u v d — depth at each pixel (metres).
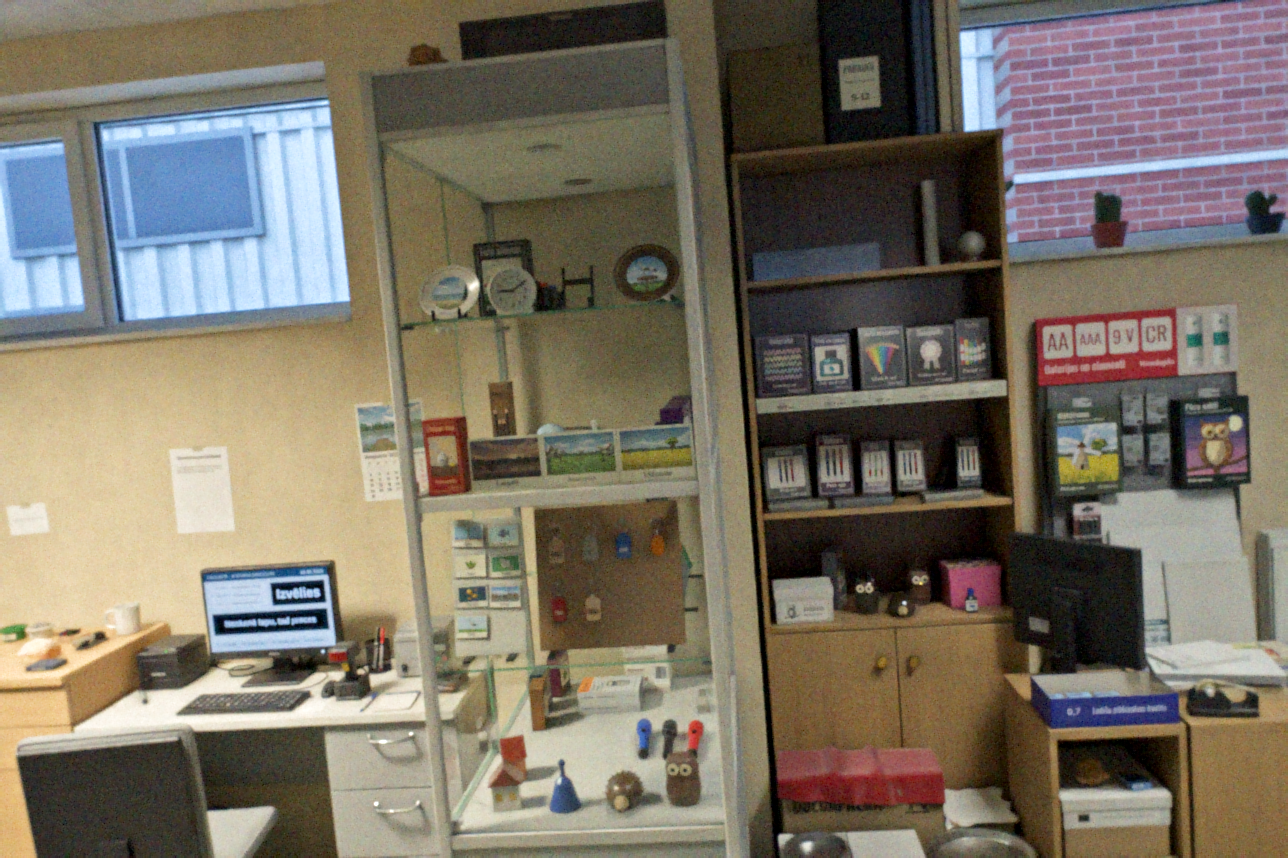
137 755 2.445
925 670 2.933
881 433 3.234
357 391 3.396
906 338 2.923
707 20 2.696
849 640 2.945
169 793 2.467
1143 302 3.144
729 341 2.773
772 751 3.388
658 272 1.951
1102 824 2.454
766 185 3.191
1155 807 2.438
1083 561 2.620
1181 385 3.088
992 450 3.088
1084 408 3.041
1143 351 3.084
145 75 3.356
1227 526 3.048
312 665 3.398
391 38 3.272
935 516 3.244
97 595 3.551
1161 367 3.084
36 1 3.065
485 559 2.061
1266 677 2.493
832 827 2.766
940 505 2.914
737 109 2.867
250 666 3.460
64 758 2.435
